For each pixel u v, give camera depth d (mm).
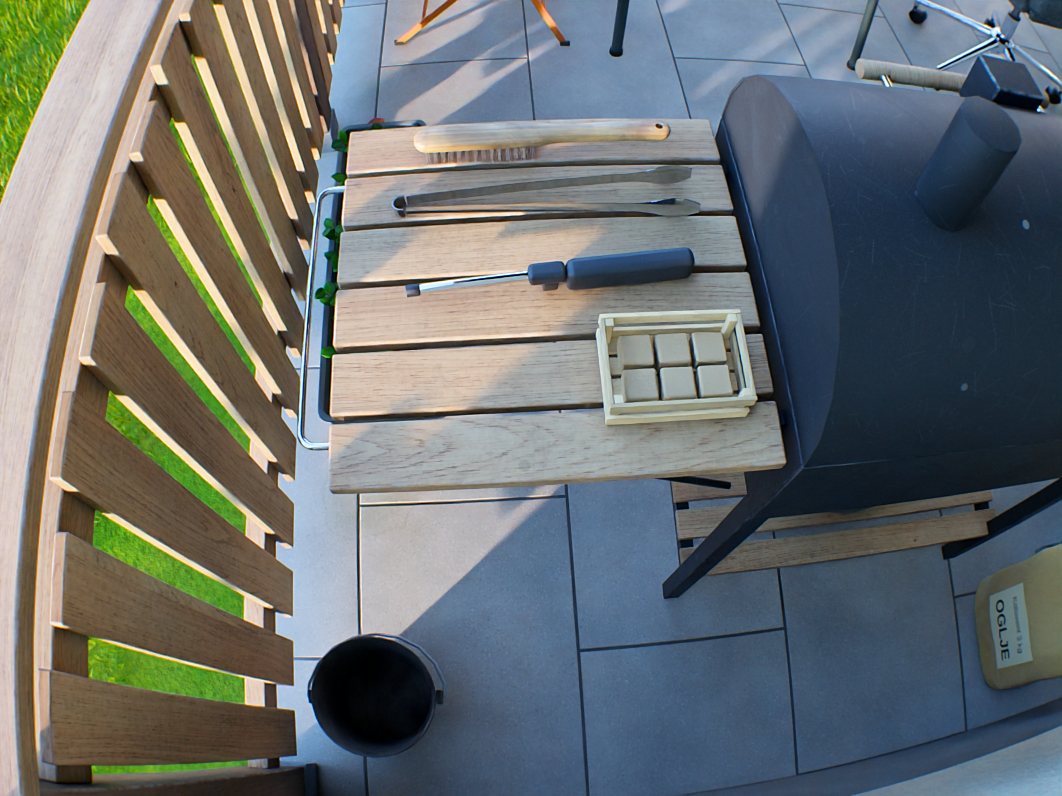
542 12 1921
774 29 2095
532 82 1969
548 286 748
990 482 818
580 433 700
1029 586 1193
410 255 776
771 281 744
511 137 794
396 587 1445
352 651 1275
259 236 1260
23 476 509
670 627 1415
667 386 693
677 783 1290
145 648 726
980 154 498
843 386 604
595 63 2003
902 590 1431
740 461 690
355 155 831
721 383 694
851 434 637
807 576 1450
